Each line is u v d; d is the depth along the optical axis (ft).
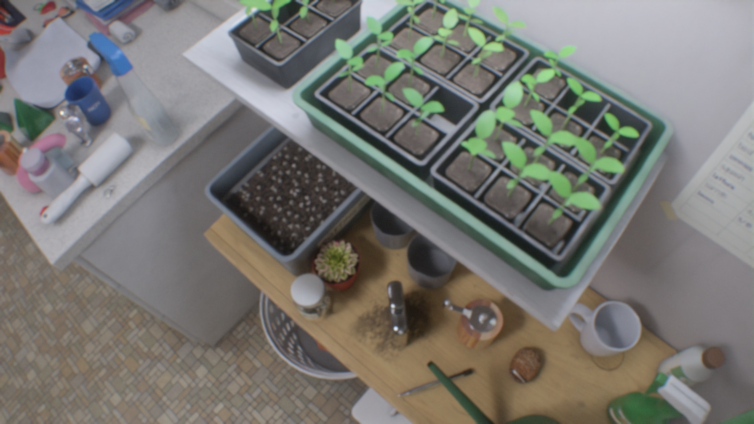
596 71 1.813
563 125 1.666
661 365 2.643
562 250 1.526
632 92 1.762
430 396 2.710
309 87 1.833
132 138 3.184
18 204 2.996
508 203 1.559
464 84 1.800
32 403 5.088
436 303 2.954
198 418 5.001
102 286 5.732
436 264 3.058
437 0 2.039
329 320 2.936
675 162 1.844
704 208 1.889
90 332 5.469
